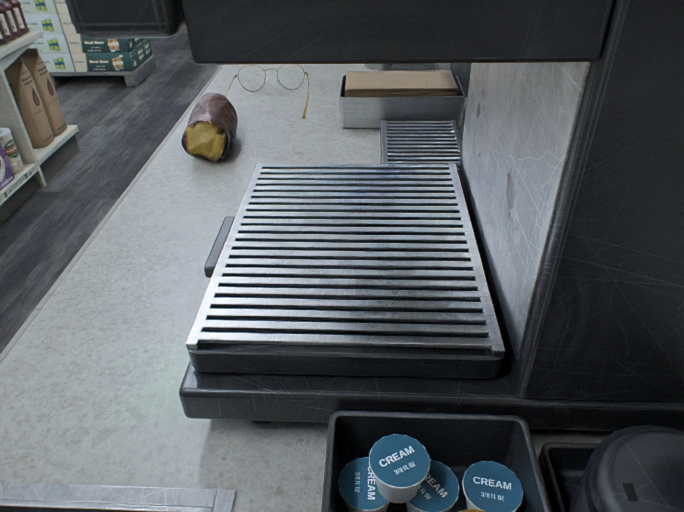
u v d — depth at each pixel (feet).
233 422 1.308
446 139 2.419
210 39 0.740
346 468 1.099
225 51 0.748
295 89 3.237
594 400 1.136
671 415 1.137
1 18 7.791
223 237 1.545
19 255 7.096
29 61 8.545
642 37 0.710
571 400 1.138
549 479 1.066
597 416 1.151
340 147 2.562
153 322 1.603
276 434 1.278
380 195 1.666
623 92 0.753
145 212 2.117
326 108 2.974
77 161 9.351
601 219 0.872
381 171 1.795
